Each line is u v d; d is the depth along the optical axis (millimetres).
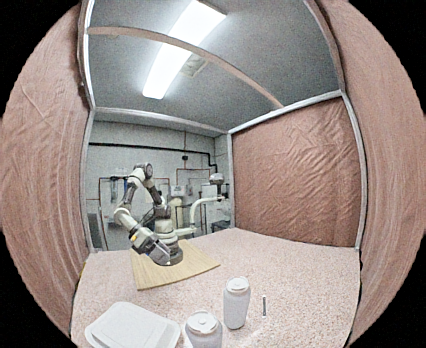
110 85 965
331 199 560
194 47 344
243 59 903
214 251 735
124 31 186
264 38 624
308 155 694
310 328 105
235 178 1220
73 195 418
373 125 194
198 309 281
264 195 953
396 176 88
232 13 421
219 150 2973
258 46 724
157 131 2298
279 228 840
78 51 138
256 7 336
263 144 968
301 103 664
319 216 613
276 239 810
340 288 192
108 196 1686
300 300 240
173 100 1547
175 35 565
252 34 604
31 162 102
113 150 1785
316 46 519
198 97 1536
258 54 818
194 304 305
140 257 572
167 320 188
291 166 792
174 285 405
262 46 716
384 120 110
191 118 2114
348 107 408
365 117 257
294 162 771
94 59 529
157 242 369
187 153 2668
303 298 244
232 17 459
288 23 404
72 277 194
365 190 363
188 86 1299
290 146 793
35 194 122
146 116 798
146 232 300
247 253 678
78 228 419
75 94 290
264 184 958
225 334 172
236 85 1307
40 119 112
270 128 918
